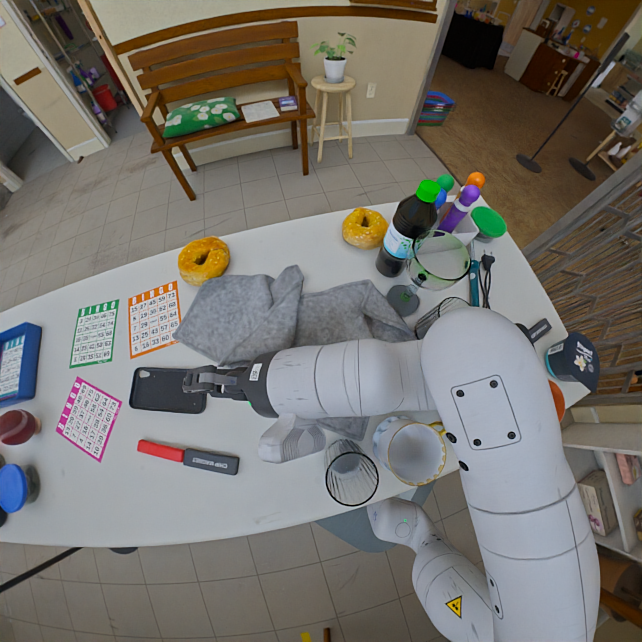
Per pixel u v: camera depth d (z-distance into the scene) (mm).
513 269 454
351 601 718
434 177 1633
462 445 114
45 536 251
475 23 2330
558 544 70
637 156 503
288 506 301
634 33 2599
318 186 1565
